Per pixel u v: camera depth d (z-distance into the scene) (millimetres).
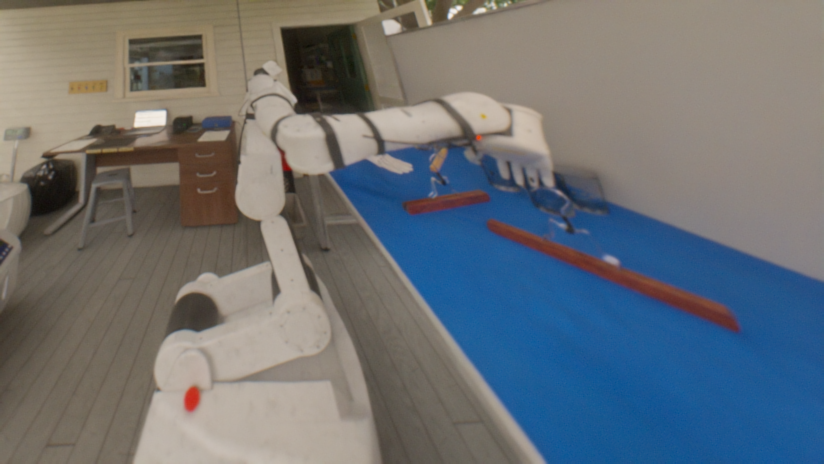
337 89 3462
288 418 546
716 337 378
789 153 468
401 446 673
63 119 2519
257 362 633
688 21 558
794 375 331
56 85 2616
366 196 833
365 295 1112
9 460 693
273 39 2697
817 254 455
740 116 511
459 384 792
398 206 765
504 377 347
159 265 1363
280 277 705
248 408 567
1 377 890
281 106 533
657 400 316
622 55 663
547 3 813
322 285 878
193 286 823
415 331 953
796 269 475
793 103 460
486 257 553
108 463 676
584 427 297
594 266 495
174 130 2194
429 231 647
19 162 2424
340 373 665
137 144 1845
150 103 2544
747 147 508
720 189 544
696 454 273
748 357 352
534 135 375
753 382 326
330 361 693
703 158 560
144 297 1173
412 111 415
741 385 324
